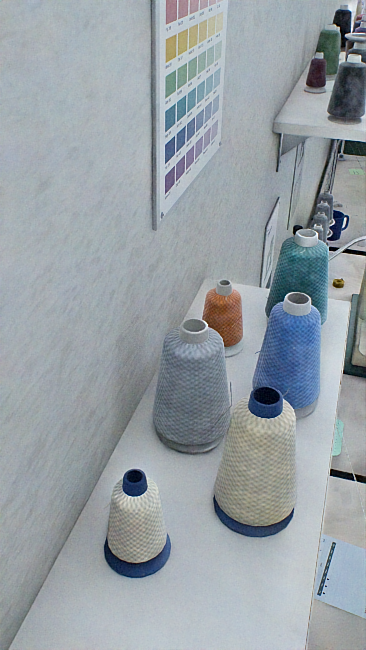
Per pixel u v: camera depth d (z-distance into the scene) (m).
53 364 0.358
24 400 0.330
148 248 0.496
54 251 0.334
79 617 0.382
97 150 0.366
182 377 0.460
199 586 0.401
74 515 0.436
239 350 0.608
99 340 0.424
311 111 1.118
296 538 0.432
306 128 1.050
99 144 0.367
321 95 1.214
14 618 0.366
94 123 0.355
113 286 0.432
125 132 0.404
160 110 0.452
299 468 0.486
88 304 0.394
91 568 0.410
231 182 0.787
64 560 0.414
